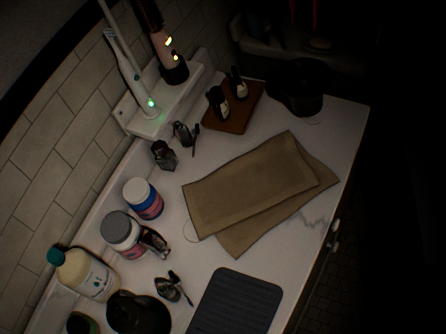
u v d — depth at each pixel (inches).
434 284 53.99
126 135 33.78
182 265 31.32
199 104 40.42
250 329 27.11
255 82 39.61
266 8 41.45
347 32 50.31
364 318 55.01
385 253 59.46
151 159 36.52
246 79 39.87
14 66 21.51
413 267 47.03
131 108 32.50
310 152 34.31
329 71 32.05
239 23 43.93
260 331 26.79
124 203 34.54
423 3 56.87
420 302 53.16
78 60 26.16
